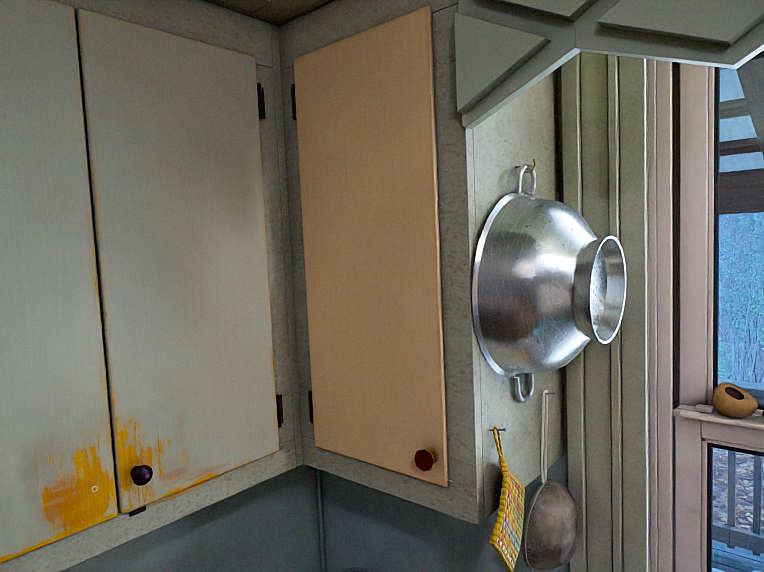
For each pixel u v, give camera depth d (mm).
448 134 769
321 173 931
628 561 965
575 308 749
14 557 677
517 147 867
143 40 787
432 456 817
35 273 688
